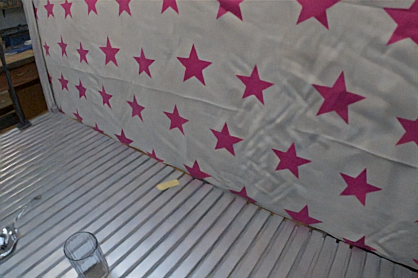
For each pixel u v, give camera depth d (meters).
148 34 0.602
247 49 0.477
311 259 0.489
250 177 0.615
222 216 0.623
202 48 0.536
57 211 0.618
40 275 0.460
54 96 1.123
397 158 0.382
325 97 0.425
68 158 0.817
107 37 0.702
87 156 0.826
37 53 0.985
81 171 0.759
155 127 0.739
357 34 0.347
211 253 0.520
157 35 0.590
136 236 0.559
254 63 0.481
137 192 0.683
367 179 0.432
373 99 0.373
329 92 0.417
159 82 0.655
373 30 0.330
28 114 2.075
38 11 0.892
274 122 0.507
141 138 0.820
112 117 0.859
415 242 0.416
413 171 0.373
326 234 1.296
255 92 0.508
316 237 0.537
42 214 0.603
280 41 0.428
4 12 3.410
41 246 0.523
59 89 1.036
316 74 0.416
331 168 0.476
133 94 0.745
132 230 0.575
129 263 0.498
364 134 0.407
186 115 0.648
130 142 0.869
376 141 0.395
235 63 0.505
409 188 0.388
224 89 0.545
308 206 0.547
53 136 0.942
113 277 0.467
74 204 0.640
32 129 0.996
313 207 0.541
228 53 0.501
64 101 1.055
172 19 0.544
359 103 0.393
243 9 0.443
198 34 0.526
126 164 0.791
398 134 0.366
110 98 0.819
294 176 0.533
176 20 0.538
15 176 0.731
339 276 0.447
